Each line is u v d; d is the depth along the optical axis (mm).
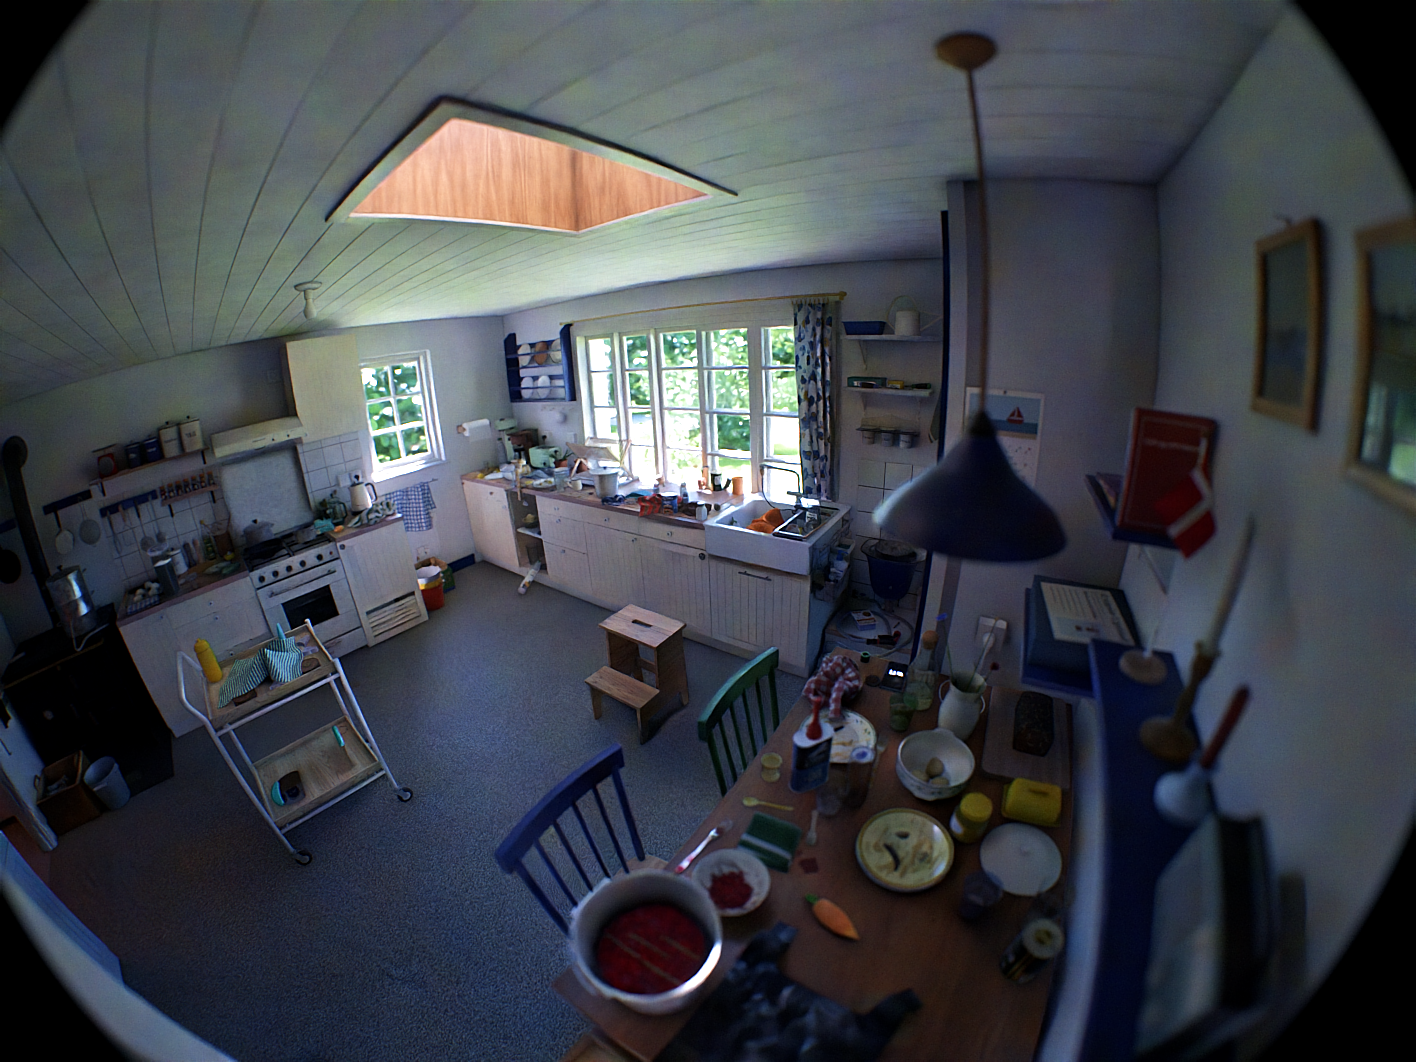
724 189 1188
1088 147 656
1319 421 263
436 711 2399
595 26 451
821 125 782
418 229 1220
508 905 1378
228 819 1459
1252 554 405
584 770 1049
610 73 577
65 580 1353
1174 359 749
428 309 2978
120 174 347
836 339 2517
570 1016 1006
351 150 639
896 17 415
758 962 663
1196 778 338
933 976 591
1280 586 326
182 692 1078
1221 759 363
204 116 353
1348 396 208
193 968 741
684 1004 577
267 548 2497
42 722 1072
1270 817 224
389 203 1017
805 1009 577
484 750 2142
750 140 869
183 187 498
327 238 1077
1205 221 506
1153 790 393
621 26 457
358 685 2569
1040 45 394
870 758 968
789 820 992
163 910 892
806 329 2577
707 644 2975
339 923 1168
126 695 1584
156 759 1639
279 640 1581
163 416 2054
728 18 450
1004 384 1119
